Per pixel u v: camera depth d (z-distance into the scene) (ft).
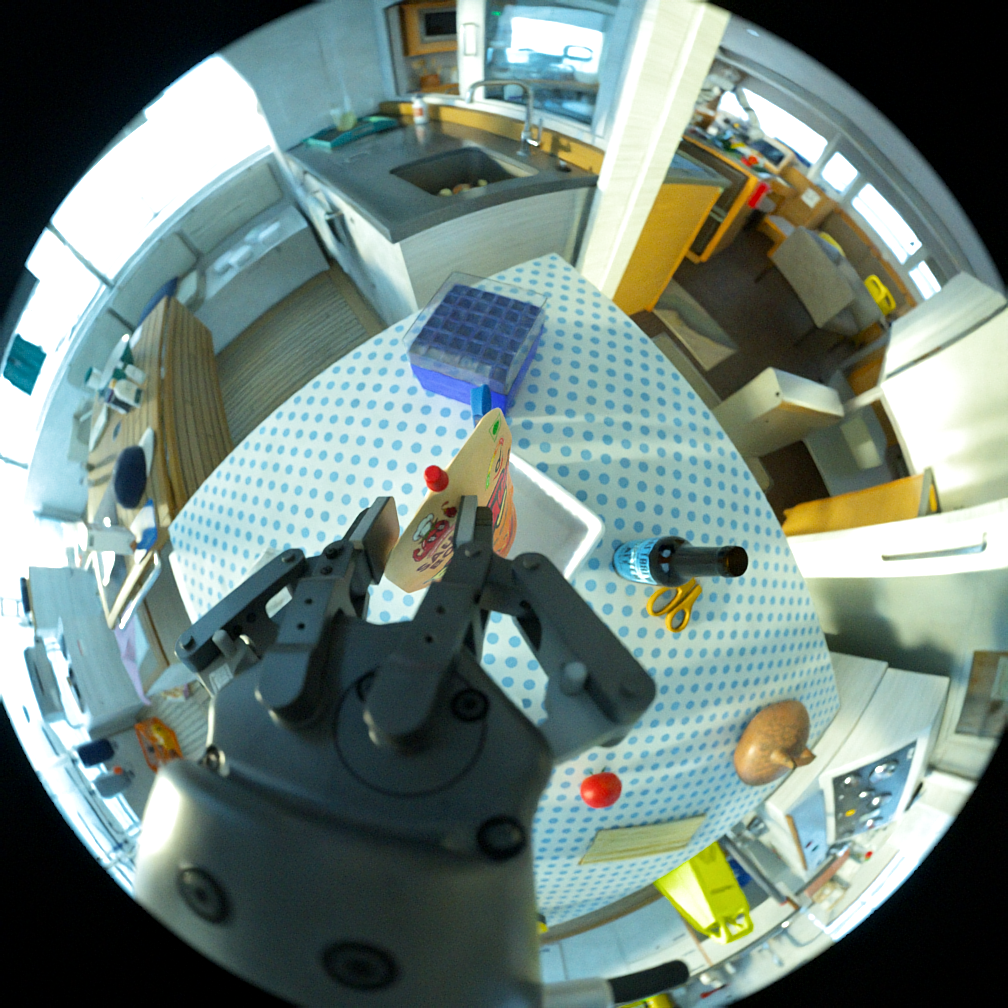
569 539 1.367
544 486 1.200
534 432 1.468
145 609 2.348
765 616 1.374
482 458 0.468
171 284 2.637
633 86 0.587
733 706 1.291
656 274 3.664
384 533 0.415
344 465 1.412
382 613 1.319
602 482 1.445
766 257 5.733
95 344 1.907
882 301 3.255
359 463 1.416
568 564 1.170
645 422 1.502
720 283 5.211
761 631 1.360
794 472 4.540
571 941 2.318
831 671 1.320
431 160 1.689
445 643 0.209
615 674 0.202
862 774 0.726
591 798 1.028
